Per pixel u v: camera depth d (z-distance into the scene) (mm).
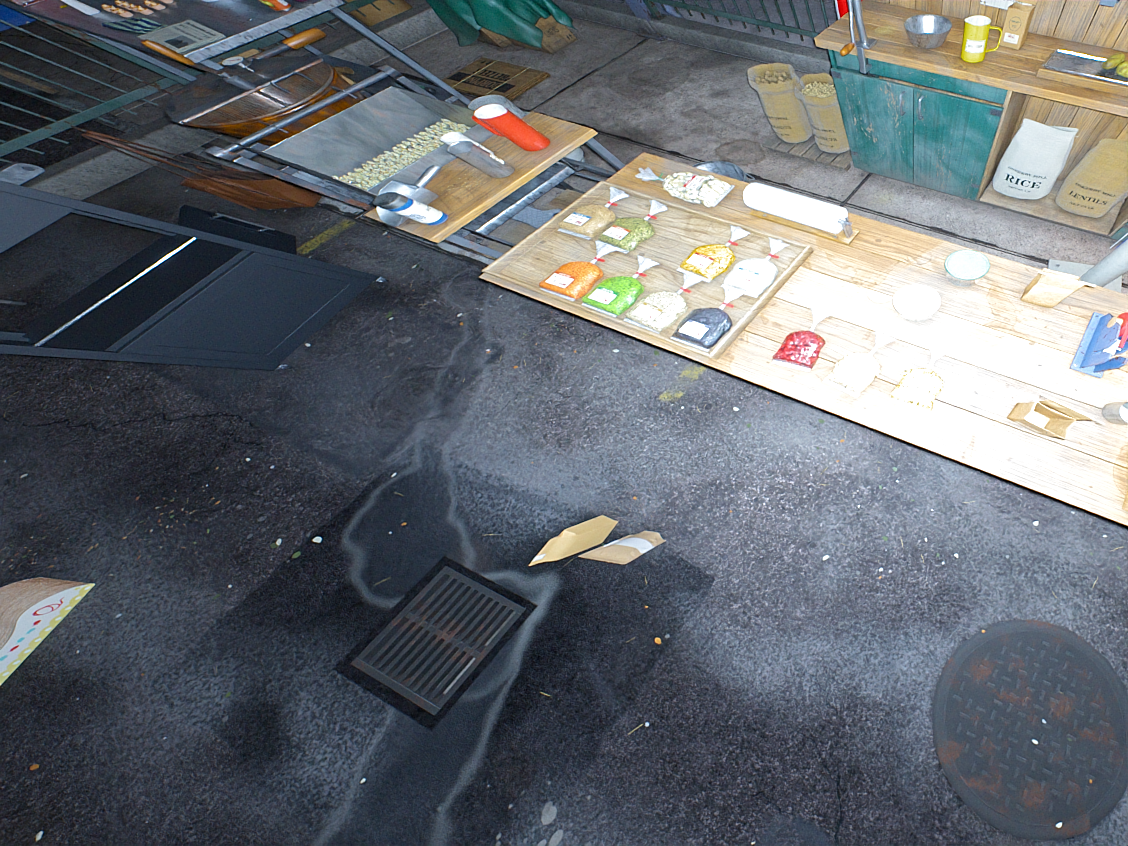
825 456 1530
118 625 1274
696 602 1313
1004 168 1837
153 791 1104
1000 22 1423
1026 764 1141
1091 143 1797
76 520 1411
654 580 1340
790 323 890
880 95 1571
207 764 1129
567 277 893
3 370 1666
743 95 2560
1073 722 1183
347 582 1332
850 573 1354
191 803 1094
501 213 1301
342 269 1711
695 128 2408
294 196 2007
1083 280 1754
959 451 764
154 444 1533
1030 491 1478
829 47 1407
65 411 1589
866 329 885
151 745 1146
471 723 1173
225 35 1537
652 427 1577
